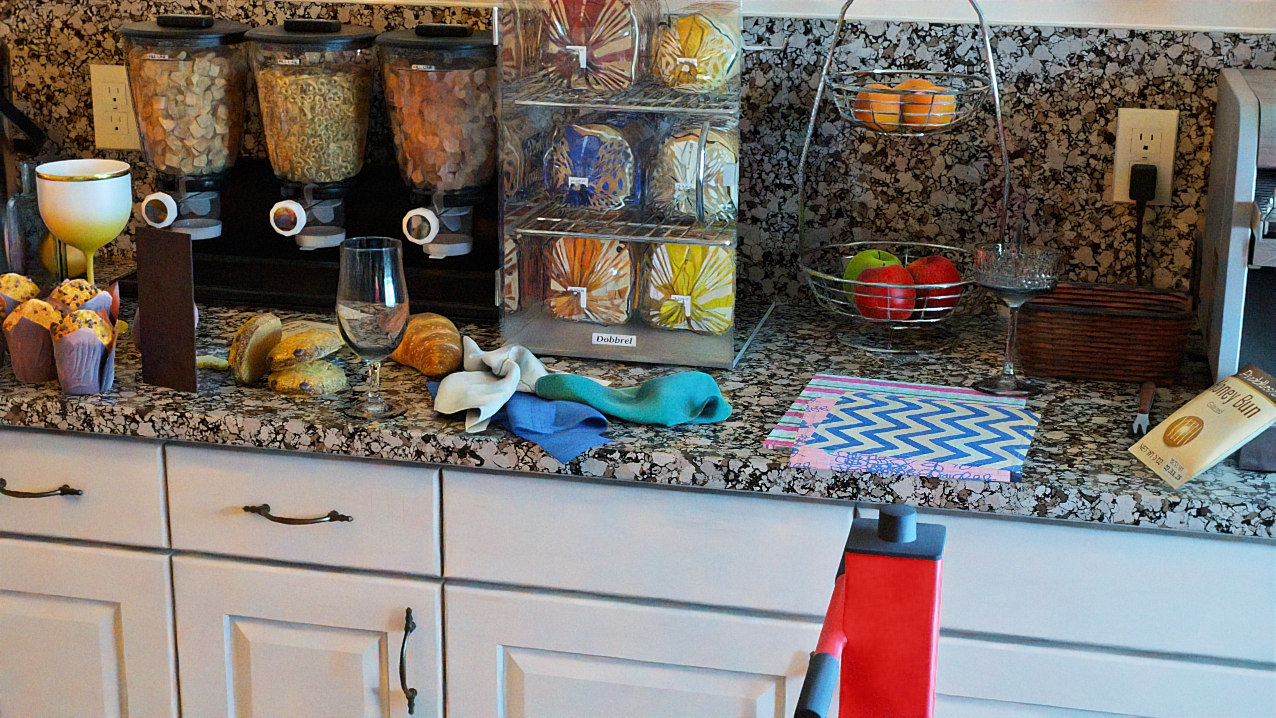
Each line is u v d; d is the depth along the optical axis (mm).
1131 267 2261
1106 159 2234
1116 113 2217
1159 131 2205
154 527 1965
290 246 2482
